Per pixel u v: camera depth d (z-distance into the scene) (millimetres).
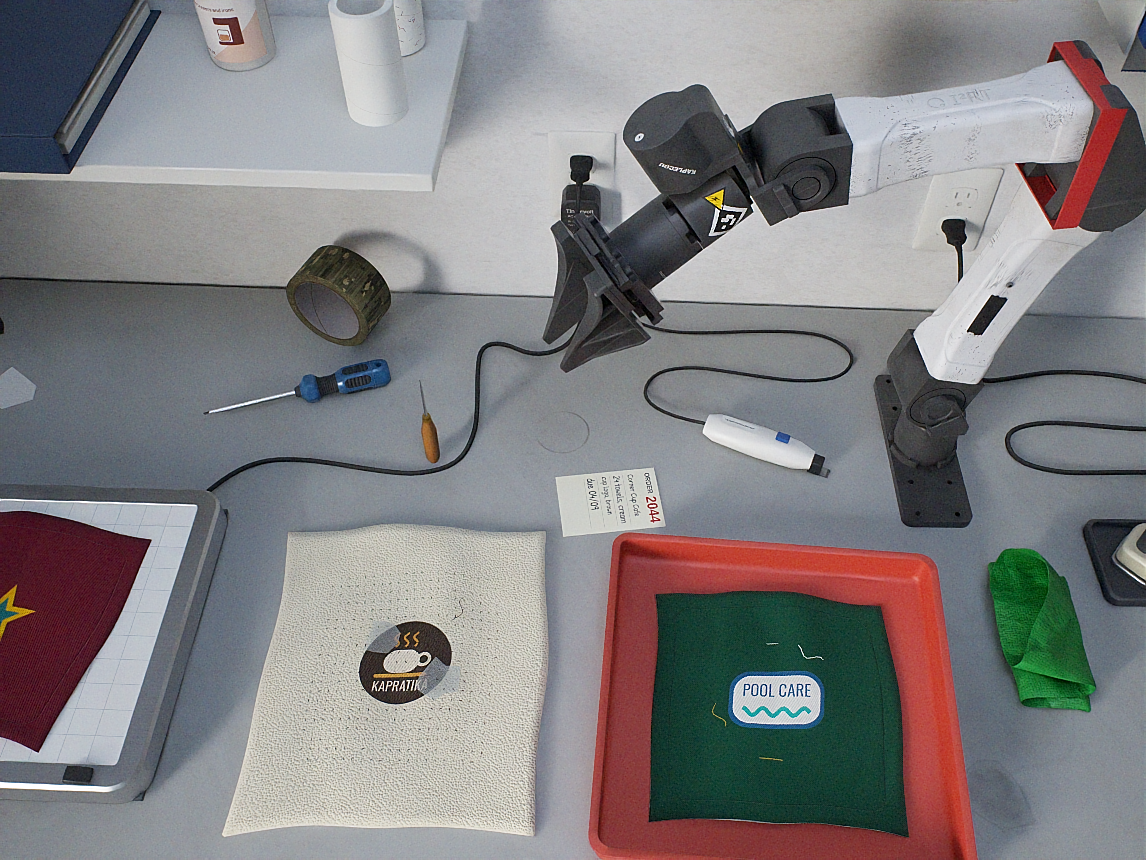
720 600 1030
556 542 1083
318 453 1157
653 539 1043
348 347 1256
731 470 1139
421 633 1014
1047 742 947
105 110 941
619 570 1052
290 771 929
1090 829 899
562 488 1124
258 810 908
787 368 1230
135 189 1219
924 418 1043
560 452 1156
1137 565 1029
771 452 1124
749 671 983
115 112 941
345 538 1080
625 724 958
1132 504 1107
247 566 1068
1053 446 1156
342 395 1209
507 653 1000
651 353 1246
